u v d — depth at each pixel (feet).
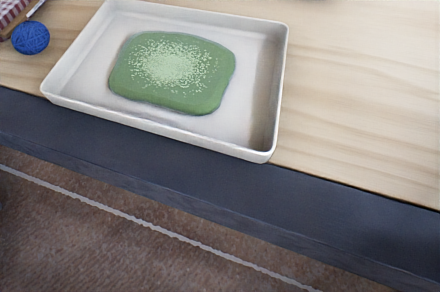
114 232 1.563
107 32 1.711
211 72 1.388
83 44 1.603
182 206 1.164
